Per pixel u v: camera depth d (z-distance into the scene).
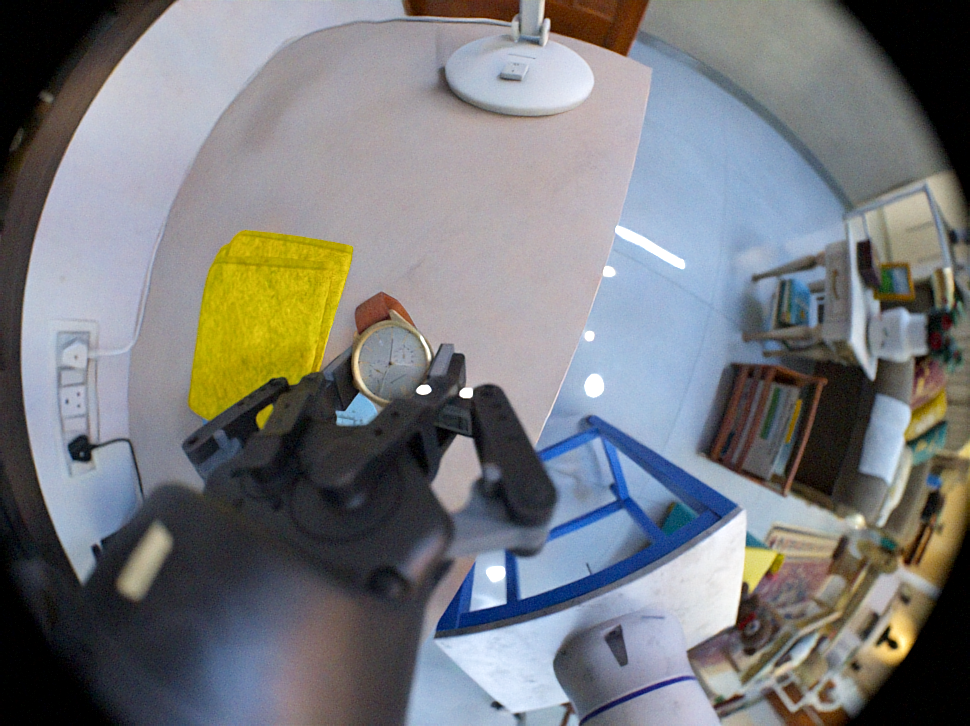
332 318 0.194
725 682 0.903
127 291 0.201
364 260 0.195
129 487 0.236
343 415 0.198
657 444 0.913
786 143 0.757
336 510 0.059
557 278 0.187
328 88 0.192
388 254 0.194
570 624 0.254
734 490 0.891
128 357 0.230
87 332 0.142
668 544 0.273
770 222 0.824
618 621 0.241
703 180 0.850
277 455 0.065
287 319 0.193
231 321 0.198
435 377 0.115
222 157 0.204
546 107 0.168
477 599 0.982
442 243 0.191
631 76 0.171
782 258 0.828
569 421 0.932
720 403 0.888
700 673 0.752
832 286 0.408
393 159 0.191
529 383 0.191
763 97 0.622
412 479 0.070
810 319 0.823
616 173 0.180
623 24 0.242
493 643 0.261
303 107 0.195
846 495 0.319
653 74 0.825
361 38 0.187
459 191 0.189
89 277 0.126
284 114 0.196
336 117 0.193
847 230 0.304
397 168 0.191
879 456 0.236
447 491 0.198
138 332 0.219
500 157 0.186
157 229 0.217
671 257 0.883
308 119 0.195
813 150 0.629
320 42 0.190
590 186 0.182
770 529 0.869
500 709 0.952
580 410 0.928
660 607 0.245
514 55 0.160
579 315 0.187
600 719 0.128
